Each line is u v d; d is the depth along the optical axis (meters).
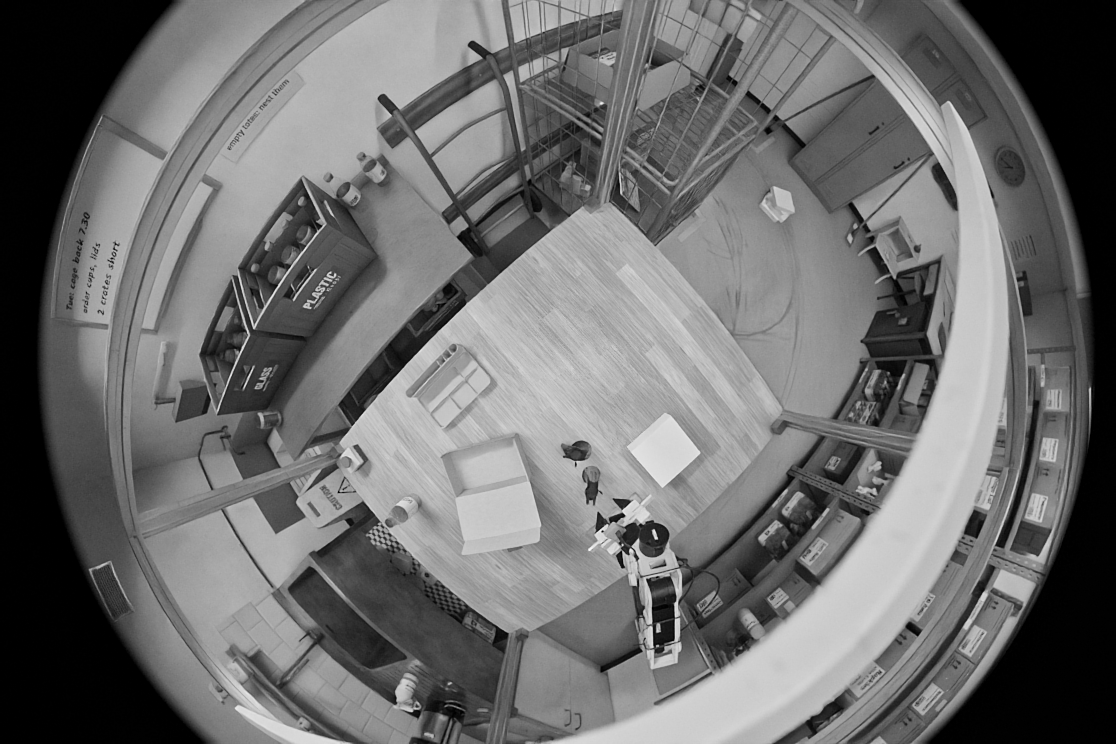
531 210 1.611
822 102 1.241
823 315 1.721
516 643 0.751
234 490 0.371
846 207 1.768
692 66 1.498
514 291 0.852
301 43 0.068
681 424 0.840
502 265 1.707
